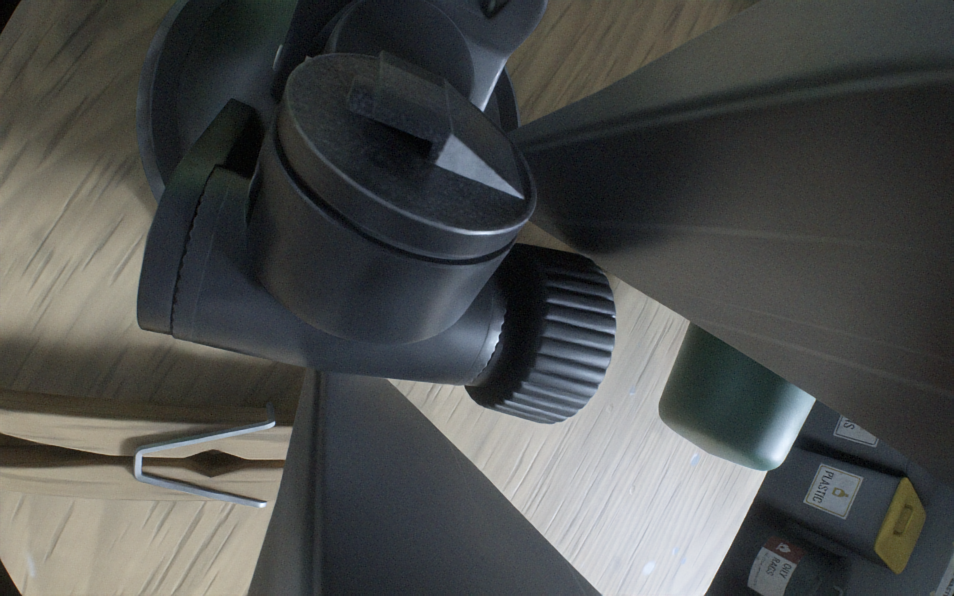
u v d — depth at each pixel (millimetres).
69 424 57
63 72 60
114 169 65
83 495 58
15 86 57
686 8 115
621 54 106
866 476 1195
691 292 50
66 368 64
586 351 53
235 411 73
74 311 64
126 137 66
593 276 57
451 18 56
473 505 50
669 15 113
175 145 65
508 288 53
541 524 108
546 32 97
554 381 53
